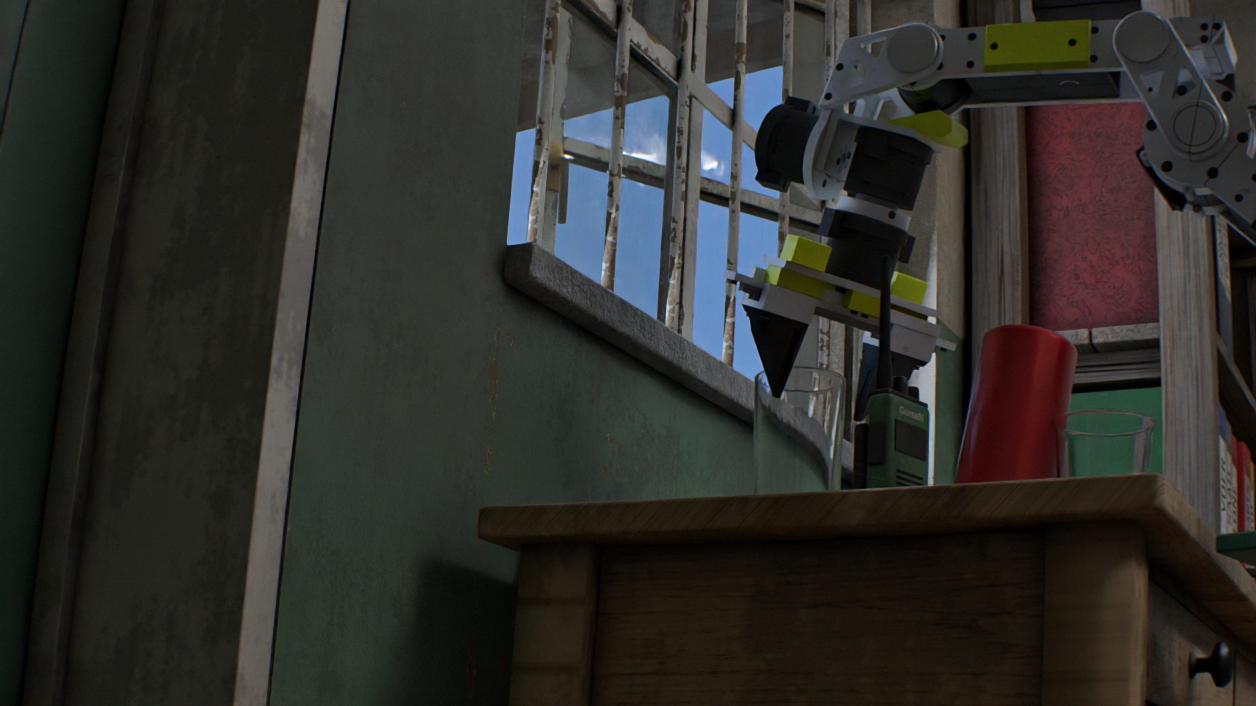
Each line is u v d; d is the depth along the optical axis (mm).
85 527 1105
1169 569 1113
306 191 1101
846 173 1361
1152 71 1197
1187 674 1179
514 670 1144
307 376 1086
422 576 1175
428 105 1227
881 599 1043
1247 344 3006
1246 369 2995
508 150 1316
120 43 1205
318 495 1085
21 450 1103
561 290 1320
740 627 1086
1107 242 2267
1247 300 3027
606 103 4110
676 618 1111
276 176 1100
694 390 1554
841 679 1042
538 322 1334
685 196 1817
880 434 1242
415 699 1156
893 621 1035
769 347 1305
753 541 1100
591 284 1362
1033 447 1151
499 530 1152
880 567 1049
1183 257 2144
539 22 4132
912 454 1257
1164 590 1125
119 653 1060
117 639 1064
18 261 1113
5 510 1086
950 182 2294
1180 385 2102
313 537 1078
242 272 1092
